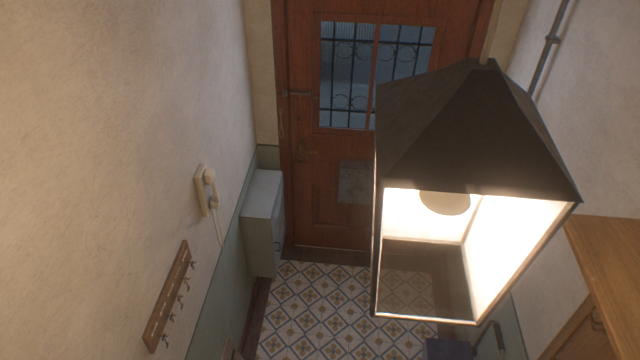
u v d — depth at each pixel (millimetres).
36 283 844
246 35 2308
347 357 2780
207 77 1752
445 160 334
